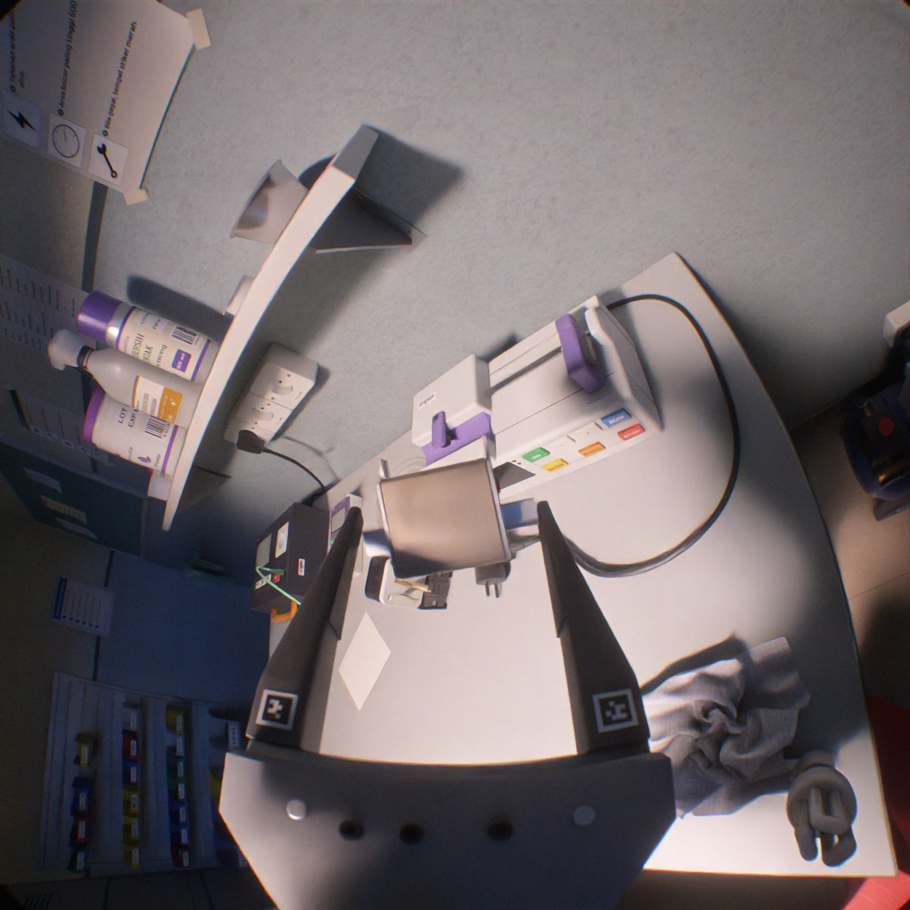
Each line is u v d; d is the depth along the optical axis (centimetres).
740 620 24.8
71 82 14.6
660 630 29.8
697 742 20.9
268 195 24.4
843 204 29.5
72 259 30.7
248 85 21.7
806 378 63.5
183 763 108.5
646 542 34.0
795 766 14.9
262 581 82.5
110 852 68.6
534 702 35.9
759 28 15.7
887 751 37.9
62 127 17.5
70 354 34.5
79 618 114.7
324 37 19.4
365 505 74.8
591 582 36.9
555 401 36.6
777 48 16.7
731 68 19.9
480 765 8.8
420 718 46.2
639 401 32.1
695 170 31.3
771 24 15.0
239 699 158.4
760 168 29.0
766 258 40.3
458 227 39.6
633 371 35.1
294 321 49.0
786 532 24.3
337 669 64.6
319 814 6.5
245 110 23.8
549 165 33.0
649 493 35.5
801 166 27.1
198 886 76.9
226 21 15.8
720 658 24.8
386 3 17.5
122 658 123.5
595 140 30.0
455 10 18.6
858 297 42.7
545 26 19.8
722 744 20.2
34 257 27.8
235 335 31.7
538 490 45.9
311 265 41.9
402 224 38.5
